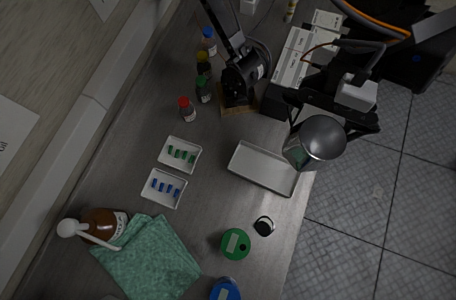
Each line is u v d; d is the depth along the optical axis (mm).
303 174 656
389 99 1709
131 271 580
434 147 1602
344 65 291
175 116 713
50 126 450
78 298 578
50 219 540
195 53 776
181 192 626
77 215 606
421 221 1469
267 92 612
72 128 468
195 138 691
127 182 658
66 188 553
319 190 1533
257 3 817
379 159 1585
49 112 437
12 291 508
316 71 749
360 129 344
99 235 496
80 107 481
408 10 248
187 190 649
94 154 599
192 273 573
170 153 666
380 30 218
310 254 1426
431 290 1361
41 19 364
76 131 473
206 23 810
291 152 348
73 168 503
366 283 1377
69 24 412
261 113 702
